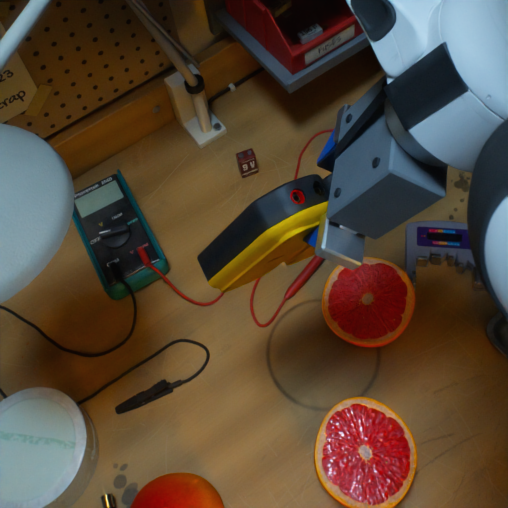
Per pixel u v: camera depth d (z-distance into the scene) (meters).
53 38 0.859
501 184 0.223
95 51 0.913
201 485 0.738
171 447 0.795
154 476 0.779
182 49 0.866
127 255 0.906
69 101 0.942
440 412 0.788
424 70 0.333
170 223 0.974
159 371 0.850
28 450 0.762
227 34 1.080
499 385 0.799
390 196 0.392
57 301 0.920
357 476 0.709
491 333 0.814
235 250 0.480
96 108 1.015
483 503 0.730
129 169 1.037
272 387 0.824
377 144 0.400
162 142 1.061
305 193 0.449
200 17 1.021
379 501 0.698
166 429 0.808
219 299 0.898
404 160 0.380
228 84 1.107
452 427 0.778
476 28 0.311
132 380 0.846
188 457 0.787
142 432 0.809
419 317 0.857
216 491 0.751
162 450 0.794
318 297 0.886
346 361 0.834
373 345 0.795
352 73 1.105
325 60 0.920
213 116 1.066
